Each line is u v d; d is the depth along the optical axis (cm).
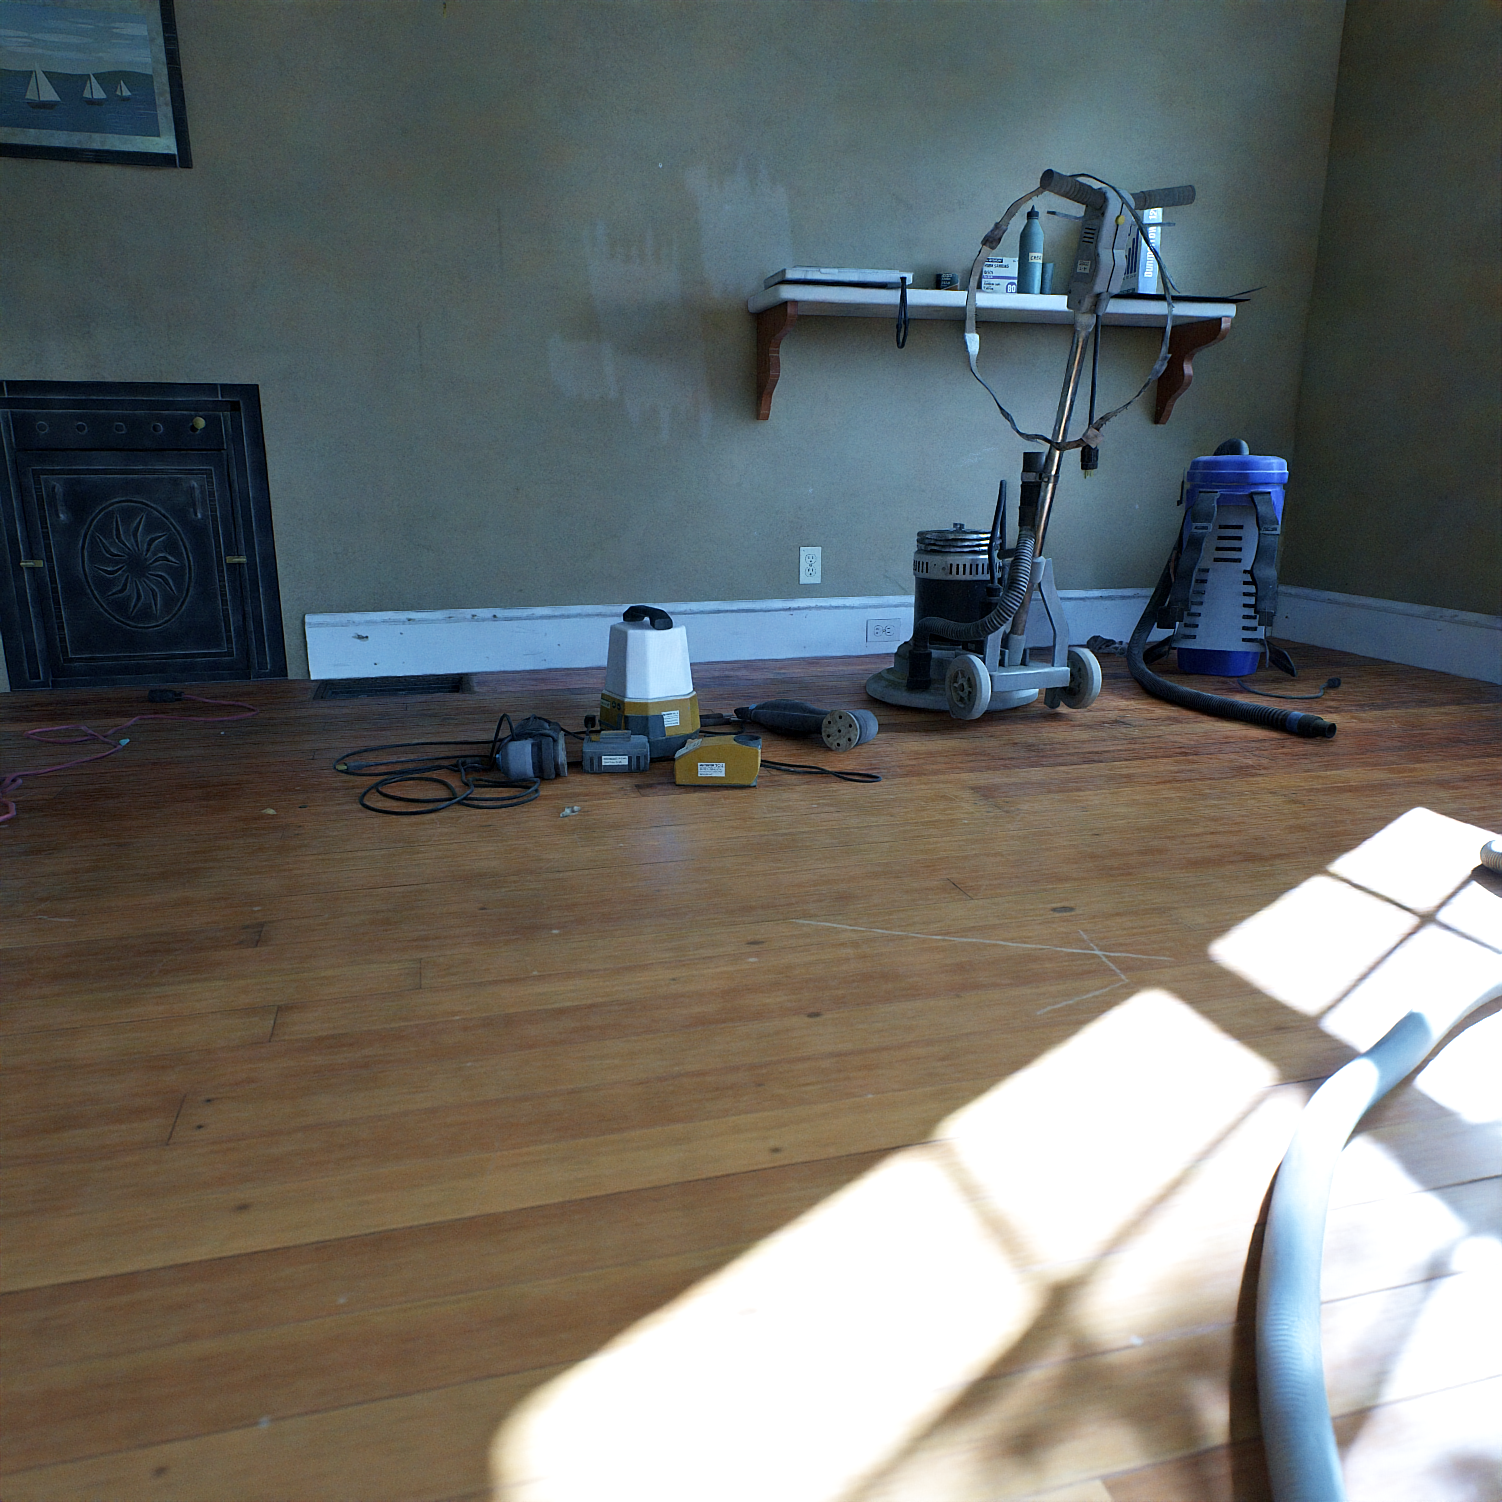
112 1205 97.2
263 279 301.7
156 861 179.9
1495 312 319.1
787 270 305.1
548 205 315.4
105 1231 93.9
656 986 137.6
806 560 359.1
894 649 372.6
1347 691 313.2
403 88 299.5
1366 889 169.1
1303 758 243.0
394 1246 92.2
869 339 348.0
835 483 356.1
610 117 314.2
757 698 302.9
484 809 206.8
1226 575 319.5
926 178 340.7
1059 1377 79.1
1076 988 137.3
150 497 306.1
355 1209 96.7
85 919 157.3
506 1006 132.5
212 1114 110.7
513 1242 92.7
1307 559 393.6
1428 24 333.7
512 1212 96.4
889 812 205.5
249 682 323.2
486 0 299.6
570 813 204.2
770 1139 106.7
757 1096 113.9
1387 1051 114.6
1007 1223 95.1
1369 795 216.4
